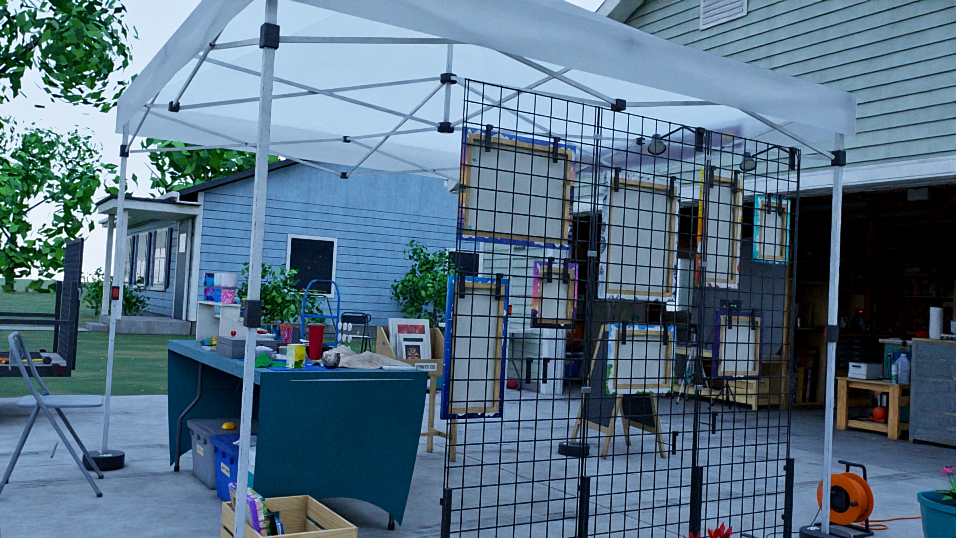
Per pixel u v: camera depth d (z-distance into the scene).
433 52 4.940
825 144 6.641
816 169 6.702
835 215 3.885
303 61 4.773
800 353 9.729
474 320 2.970
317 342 3.958
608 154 5.323
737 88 3.472
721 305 9.048
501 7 2.846
